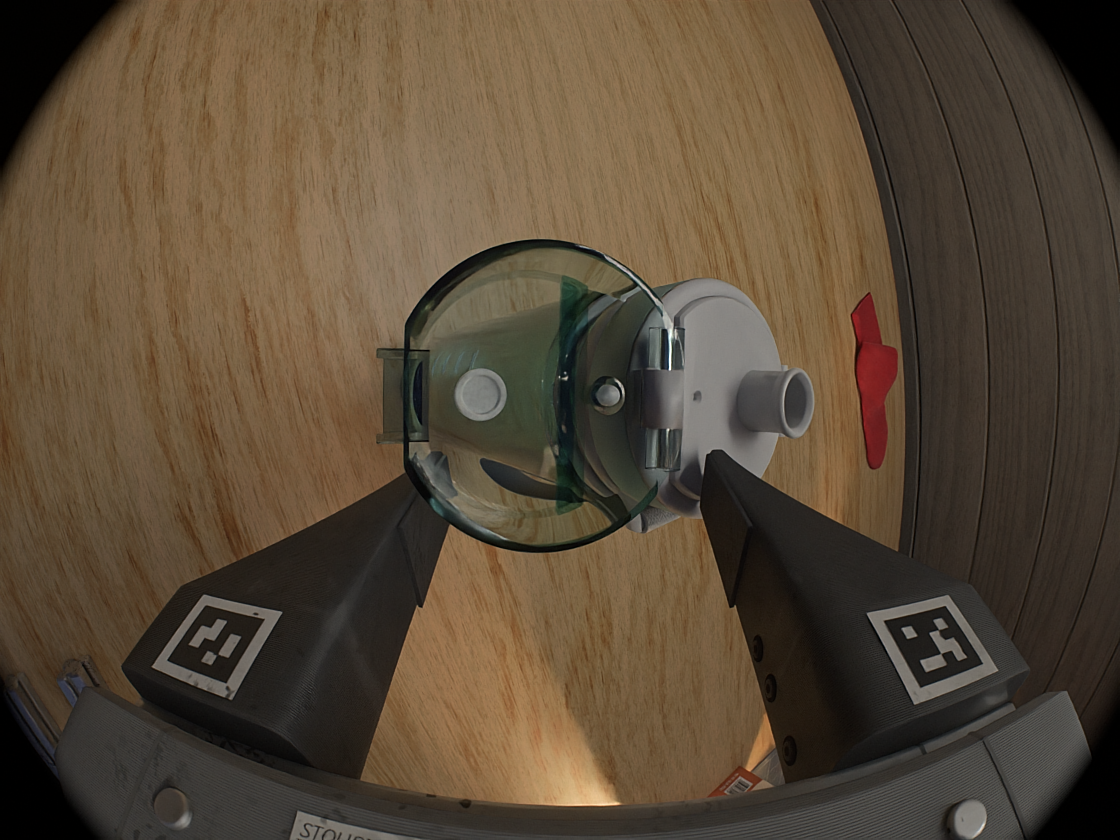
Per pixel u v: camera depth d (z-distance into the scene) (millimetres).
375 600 75
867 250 651
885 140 696
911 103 605
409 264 288
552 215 340
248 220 228
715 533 109
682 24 399
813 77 563
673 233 407
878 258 681
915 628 53
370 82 252
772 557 77
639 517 159
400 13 249
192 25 162
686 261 418
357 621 68
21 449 148
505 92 306
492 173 310
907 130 644
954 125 550
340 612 65
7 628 126
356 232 267
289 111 226
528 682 367
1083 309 450
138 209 183
